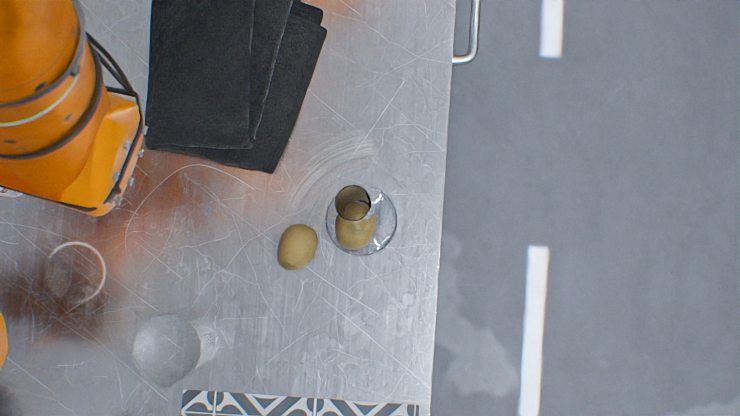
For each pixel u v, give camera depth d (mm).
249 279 1095
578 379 1985
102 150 751
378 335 1092
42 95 596
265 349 1092
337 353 1091
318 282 1095
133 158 837
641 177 2003
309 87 1105
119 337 1092
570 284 1993
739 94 2011
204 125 1068
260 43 1085
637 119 2009
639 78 2013
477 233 1998
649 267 1995
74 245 1097
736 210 2000
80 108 670
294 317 1093
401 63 1106
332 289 1095
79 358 1091
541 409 1982
